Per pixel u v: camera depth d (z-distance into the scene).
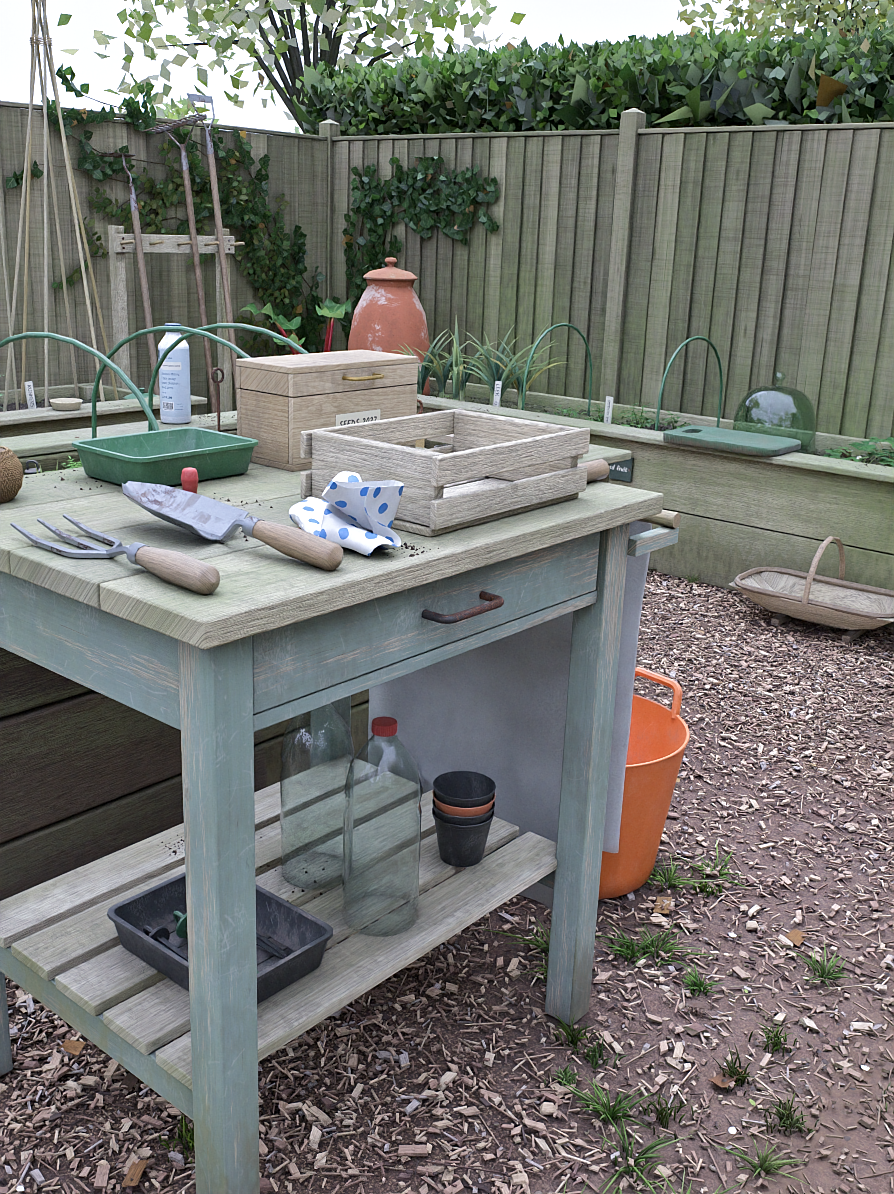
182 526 1.223
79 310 4.925
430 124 5.598
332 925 1.520
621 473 4.112
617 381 4.971
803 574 3.716
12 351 4.035
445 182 5.312
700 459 3.916
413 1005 1.802
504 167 5.119
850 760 2.708
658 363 4.828
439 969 1.892
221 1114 1.198
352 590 1.130
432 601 1.291
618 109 5.019
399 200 5.503
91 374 5.029
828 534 3.682
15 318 4.717
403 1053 1.697
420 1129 1.539
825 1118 1.598
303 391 1.583
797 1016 1.806
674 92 4.788
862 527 3.607
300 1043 1.699
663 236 4.703
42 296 4.780
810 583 3.432
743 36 4.696
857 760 2.709
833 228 4.258
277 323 5.425
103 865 1.640
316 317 5.902
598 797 1.659
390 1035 1.711
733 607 3.798
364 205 5.646
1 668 1.731
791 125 4.280
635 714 2.270
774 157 4.350
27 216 4.331
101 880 1.603
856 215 4.197
